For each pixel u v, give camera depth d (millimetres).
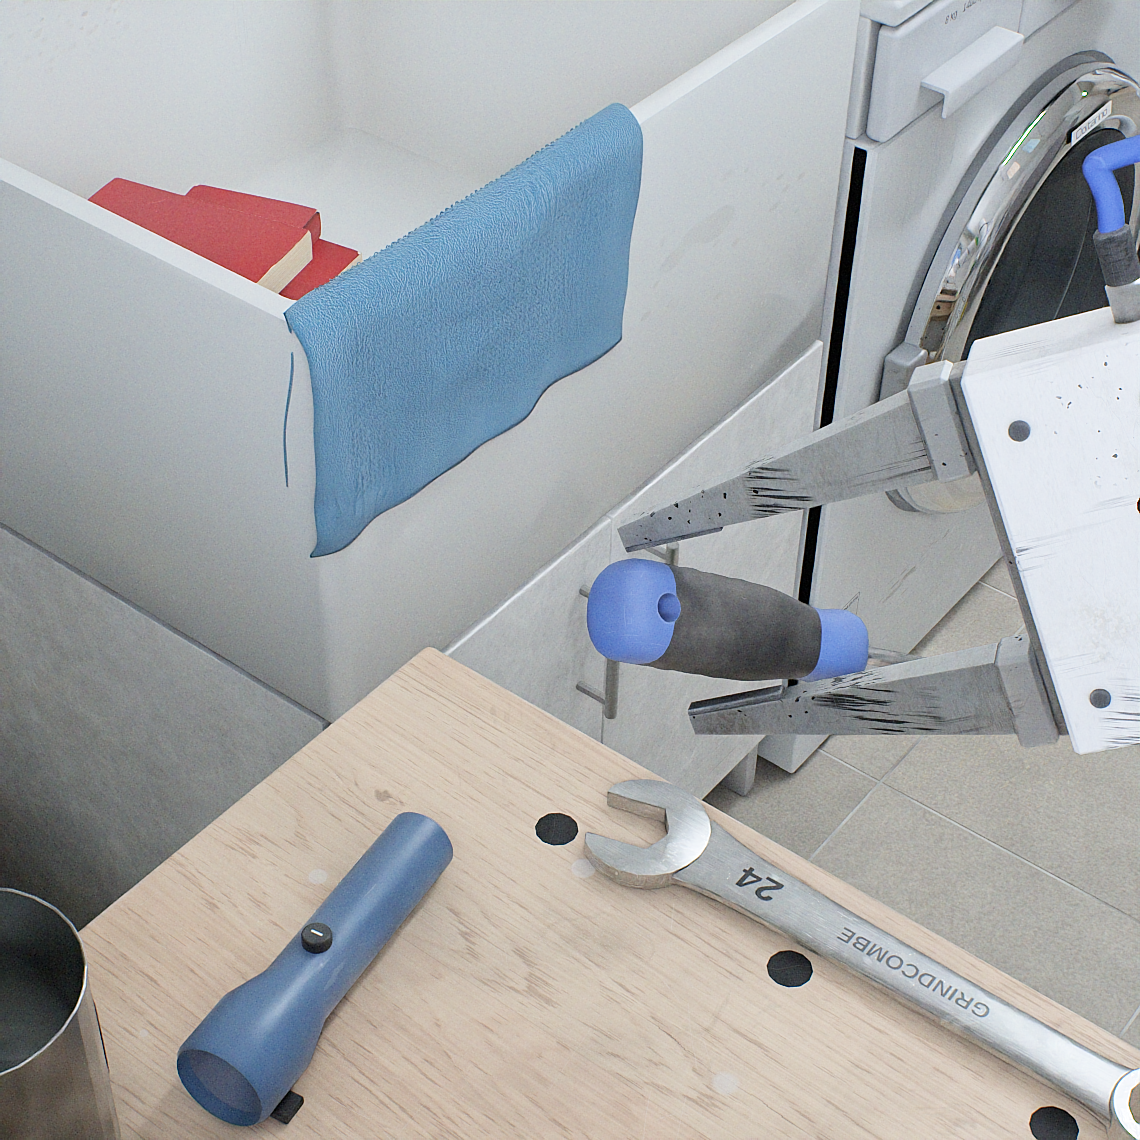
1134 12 1973
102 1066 753
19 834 1829
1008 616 2326
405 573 1368
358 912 836
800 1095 813
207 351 1256
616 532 1589
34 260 1324
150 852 1680
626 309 1455
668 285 1489
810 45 1507
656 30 1660
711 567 1759
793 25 1478
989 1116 807
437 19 1805
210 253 1598
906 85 1631
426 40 1827
